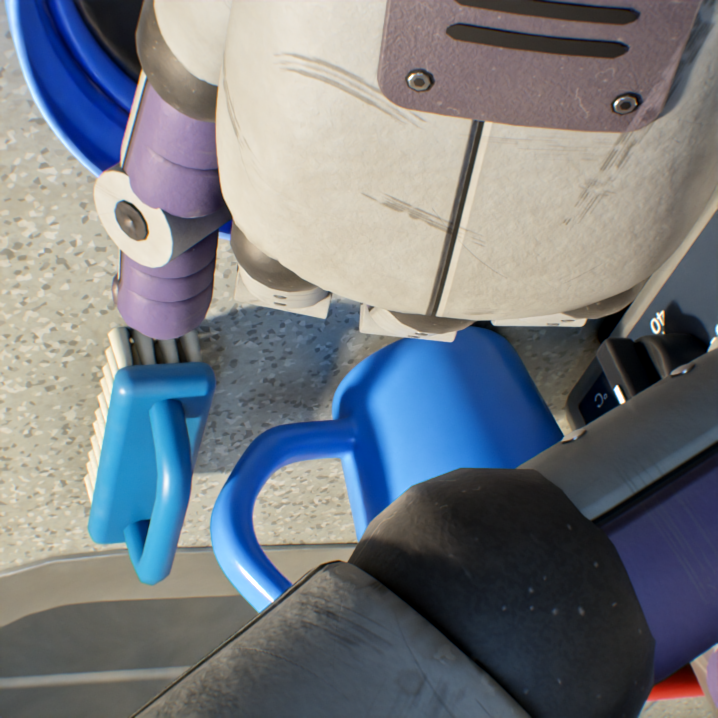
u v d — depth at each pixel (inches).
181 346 18.26
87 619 37.30
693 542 4.15
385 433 18.39
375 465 18.36
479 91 6.58
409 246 7.53
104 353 18.08
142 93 8.72
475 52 6.40
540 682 3.90
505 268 7.63
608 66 6.43
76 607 36.68
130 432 17.73
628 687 4.02
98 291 17.15
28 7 12.89
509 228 7.35
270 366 19.23
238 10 7.00
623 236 7.47
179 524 17.65
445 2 6.21
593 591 3.97
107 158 14.20
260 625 4.04
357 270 7.81
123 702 39.72
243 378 19.27
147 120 8.75
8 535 20.68
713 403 4.36
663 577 4.10
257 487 17.79
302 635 3.89
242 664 3.88
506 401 18.41
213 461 20.62
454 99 6.63
